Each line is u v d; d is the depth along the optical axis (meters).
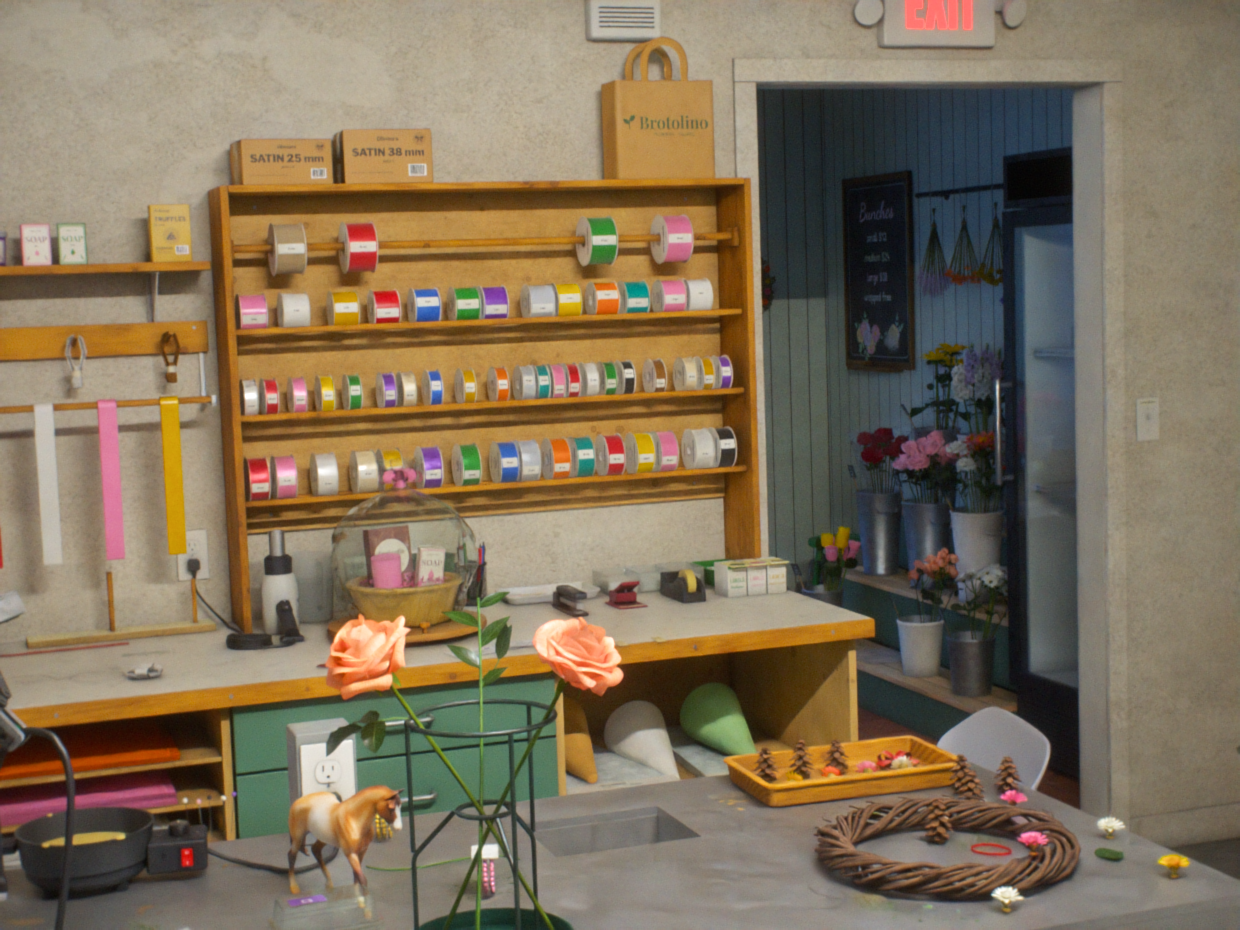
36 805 3.591
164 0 4.173
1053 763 6.016
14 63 4.077
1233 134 5.159
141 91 4.171
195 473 4.276
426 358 4.421
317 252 4.315
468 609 4.367
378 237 4.360
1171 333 5.142
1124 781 5.185
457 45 4.405
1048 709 6.020
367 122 4.347
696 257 4.634
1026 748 3.309
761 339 4.711
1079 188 5.122
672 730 4.545
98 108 4.143
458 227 4.423
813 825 2.494
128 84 4.161
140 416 4.225
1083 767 5.289
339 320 4.209
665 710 4.696
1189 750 5.270
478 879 1.985
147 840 2.343
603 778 4.098
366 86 4.340
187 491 4.273
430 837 2.014
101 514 4.213
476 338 4.459
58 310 4.147
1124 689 5.162
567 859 2.384
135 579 4.249
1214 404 5.208
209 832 3.763
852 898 2.199
